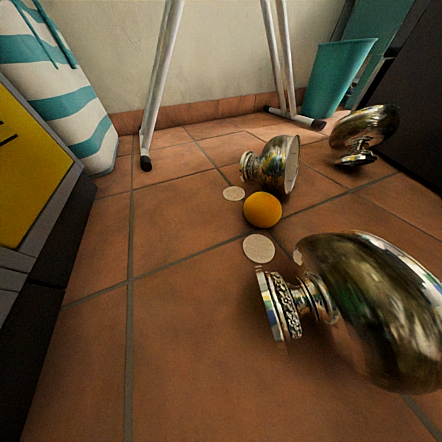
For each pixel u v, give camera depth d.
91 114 0.393
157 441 0.113
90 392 0.132
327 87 0.566
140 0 0.427
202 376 0.135
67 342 0.157
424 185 0.310
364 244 0.101
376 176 0.340
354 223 0.249
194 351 0.147
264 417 0.118
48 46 0.282
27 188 0.180
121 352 0.150
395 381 0.075
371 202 0.285
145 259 0.222
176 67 0.557
